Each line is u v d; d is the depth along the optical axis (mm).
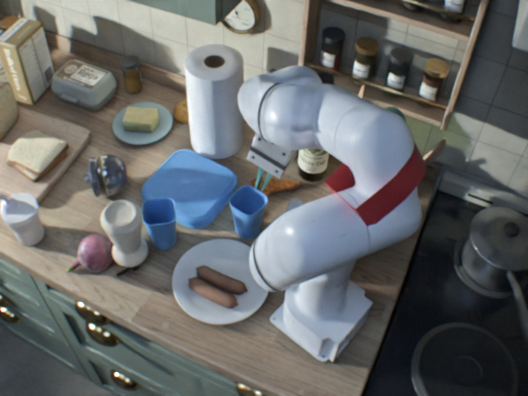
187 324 998
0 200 1169
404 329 1014
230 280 1030
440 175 1279
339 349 946
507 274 1017
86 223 1142
